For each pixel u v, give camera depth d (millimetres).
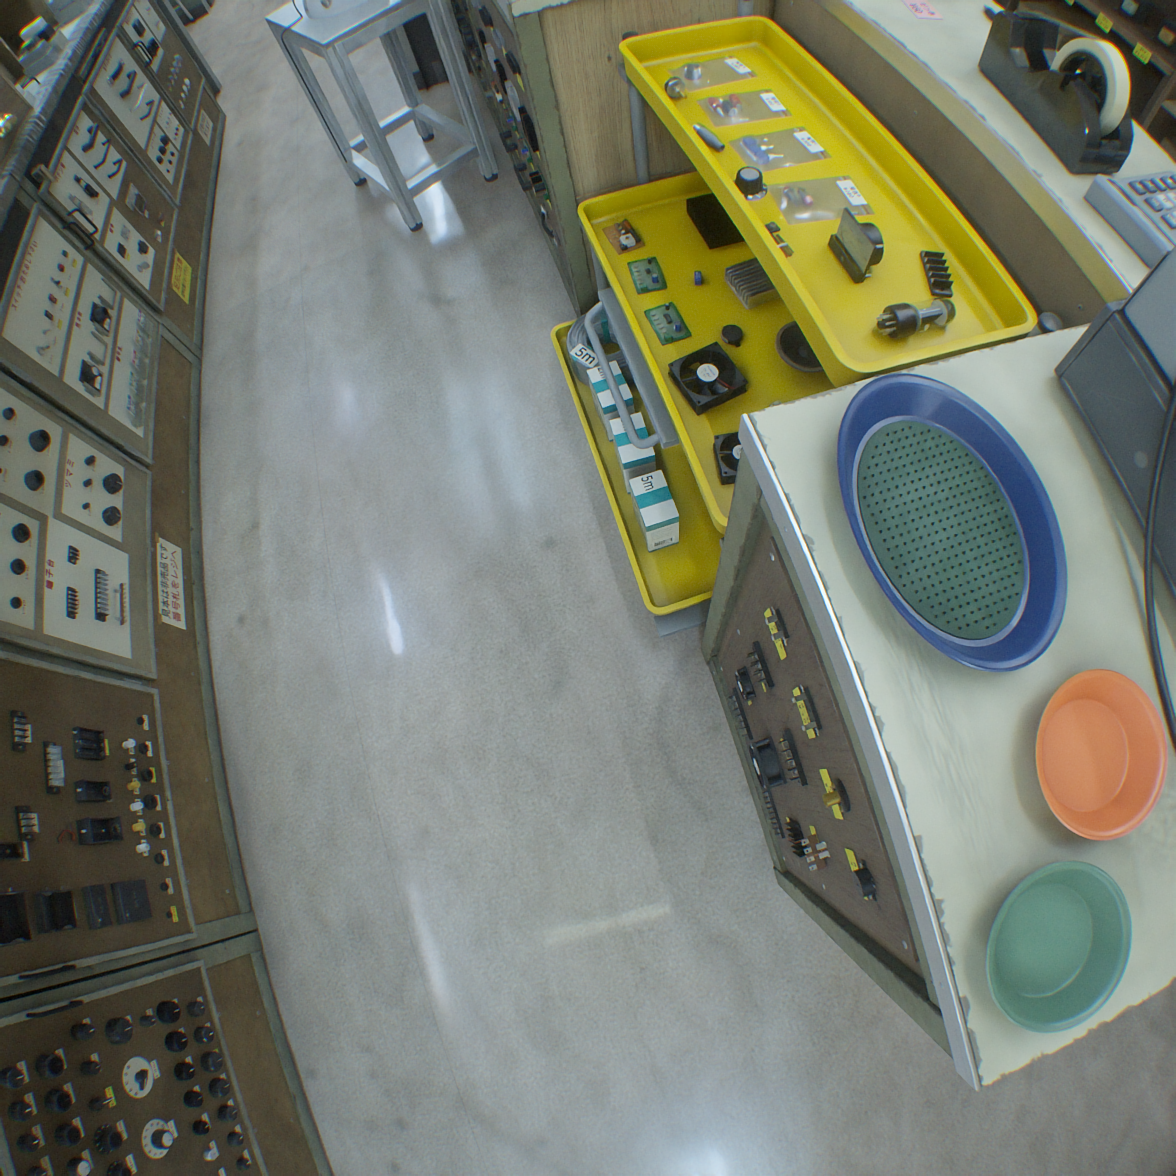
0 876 596
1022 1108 806
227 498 1395
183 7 2416
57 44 1033
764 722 751
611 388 905
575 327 1155
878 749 332
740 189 595
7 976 541
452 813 1122
